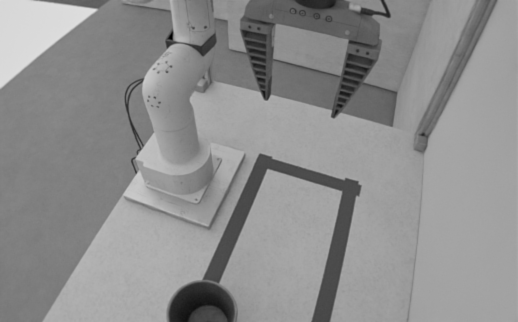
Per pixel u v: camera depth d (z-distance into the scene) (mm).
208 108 924
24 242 1610
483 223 424
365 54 396
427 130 825
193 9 554
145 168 689
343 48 2267
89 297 607
